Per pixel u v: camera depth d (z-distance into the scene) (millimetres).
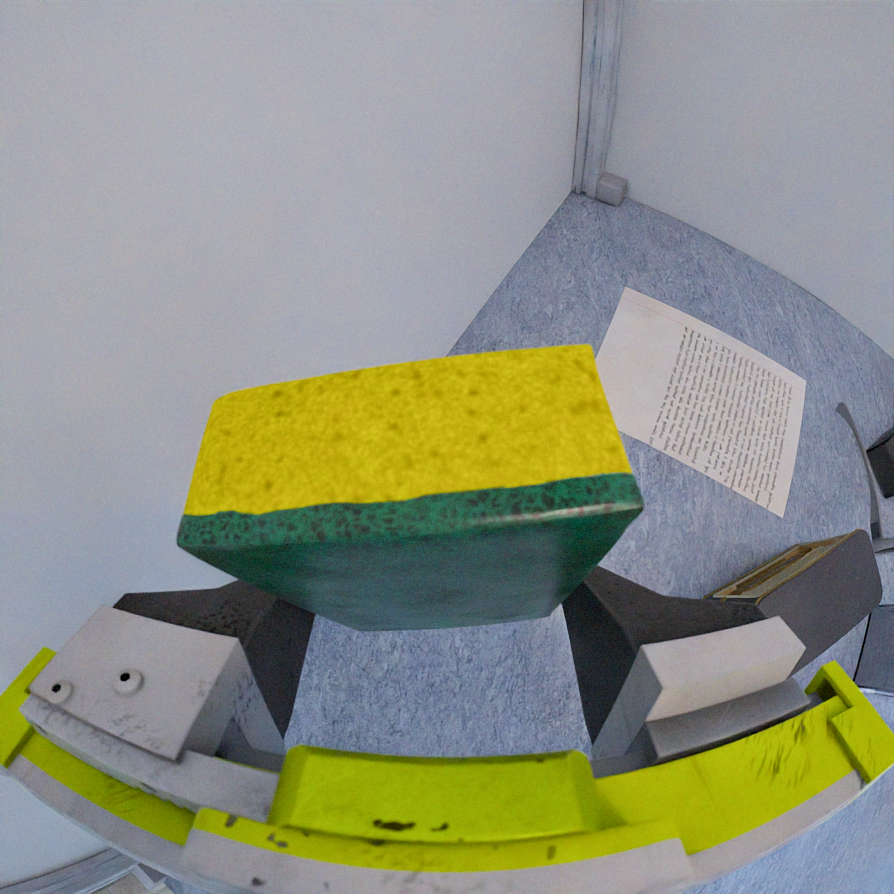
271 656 76
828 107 144
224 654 58
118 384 110
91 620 58
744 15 128
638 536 270
